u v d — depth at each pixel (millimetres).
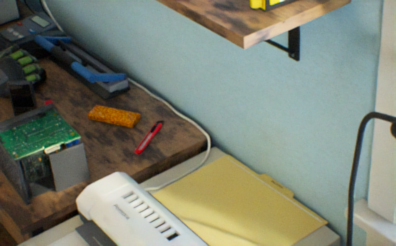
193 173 1584
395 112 1158
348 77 1240
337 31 1217
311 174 1437
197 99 1689
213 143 1709
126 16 1817
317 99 1330
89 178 1566
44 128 1547
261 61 1425
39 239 1455
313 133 1380
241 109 1552
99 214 1408
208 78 1613
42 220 1476
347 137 1304
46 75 1910
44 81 1909
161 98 1836
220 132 1662
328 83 1288
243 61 1476
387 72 1138
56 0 2138
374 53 1168
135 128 1707
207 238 1419
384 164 1227
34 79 1726
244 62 1474
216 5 1143
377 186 1264
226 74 1546
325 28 1238
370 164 1282
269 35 1083
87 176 1561
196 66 1634
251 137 1563
